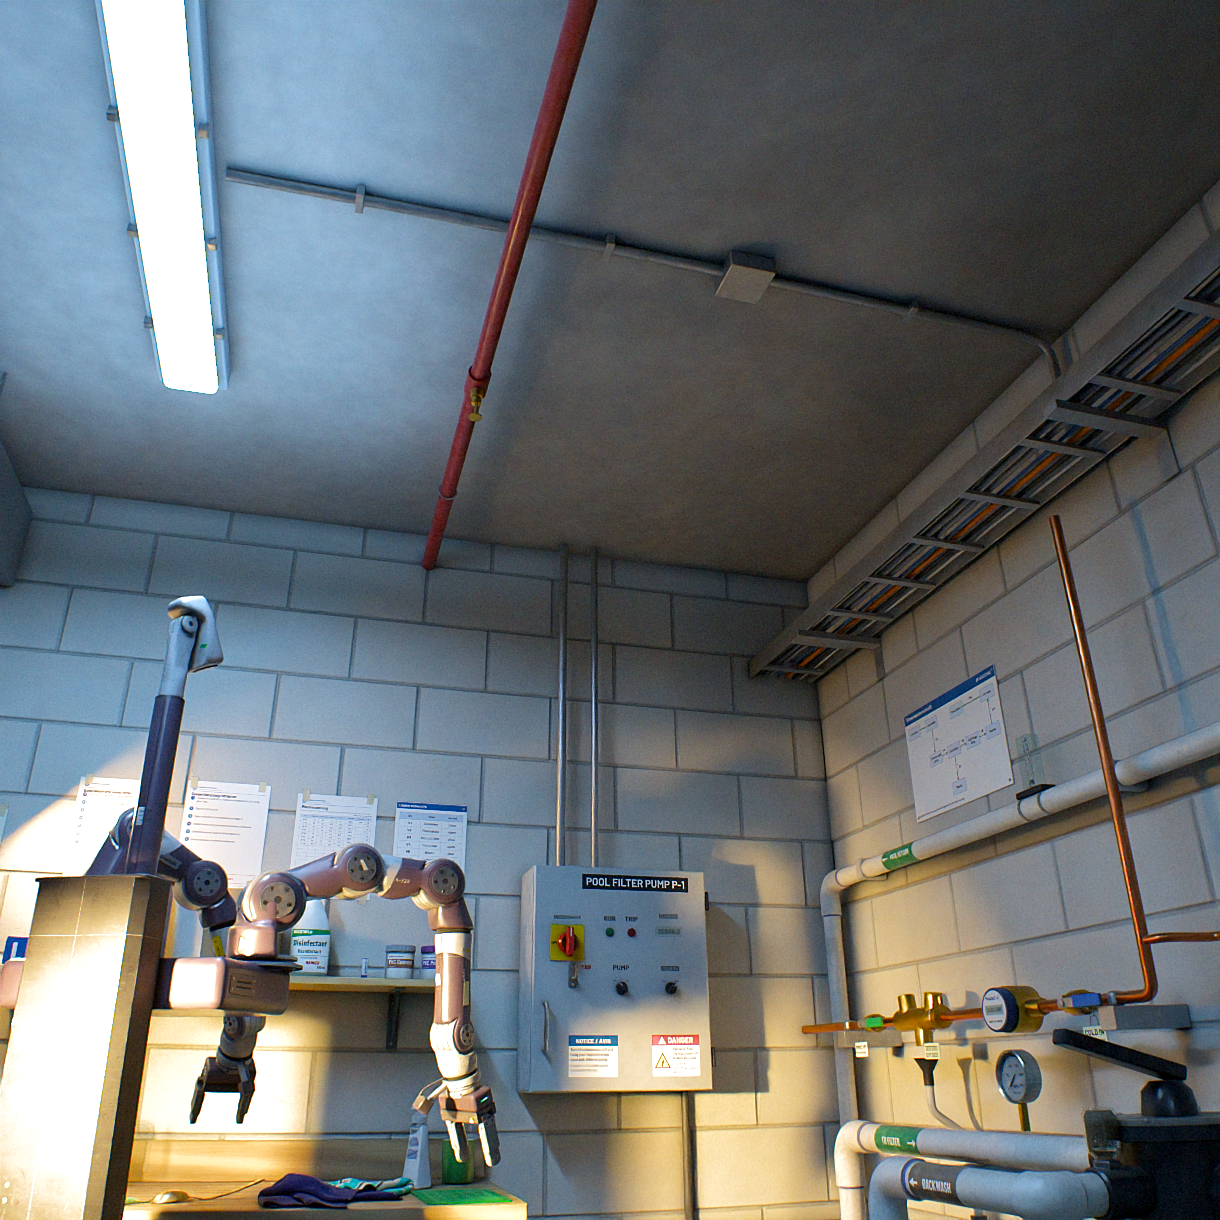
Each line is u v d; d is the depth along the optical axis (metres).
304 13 1.590
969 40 1.642
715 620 3.351
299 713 2.844
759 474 2.876
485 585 3.171
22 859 2.493
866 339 2.344
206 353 2.227
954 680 2.603
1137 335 1.758
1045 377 2.371
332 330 2.298
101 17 1.524
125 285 2.149
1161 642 1.941
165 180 1.783
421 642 3.034
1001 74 1.700
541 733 3.021
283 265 2.107
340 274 2.135
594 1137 2.599
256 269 2.116
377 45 1.646
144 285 2.073
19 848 2.501
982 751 2.450
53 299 2.182
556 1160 2.551
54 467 2.797
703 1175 2.632
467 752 2.936
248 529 3.028
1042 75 1.701
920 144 1.838
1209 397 1.884
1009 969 2.261
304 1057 2.491
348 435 2.680
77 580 2.820
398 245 2.062
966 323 2.260
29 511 2.827
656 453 2.775
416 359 2.397
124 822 1.881
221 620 2.891
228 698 2.806
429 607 3.088
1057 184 1.920
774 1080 2.787
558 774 2.918
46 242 2.027
